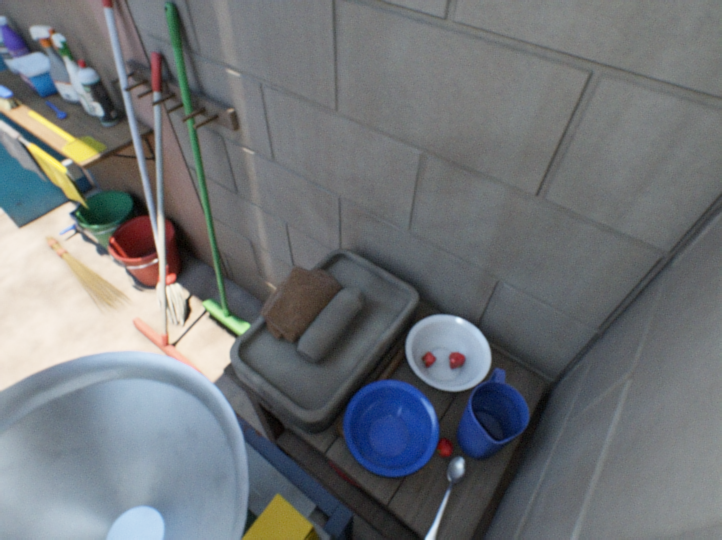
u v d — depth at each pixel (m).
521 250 0.838
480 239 0.887
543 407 1.032
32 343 1.851
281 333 0.990
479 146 0.748
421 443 0.883
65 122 1.544
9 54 1.710
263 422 1.280
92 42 1.399
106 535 0.619
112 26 1.172
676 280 0.578
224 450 0.560
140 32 1.195
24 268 2.120
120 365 0.598
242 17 0.907
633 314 0.700
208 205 1.417
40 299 2.001
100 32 1.323
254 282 1.897
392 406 0.945
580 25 0.545
